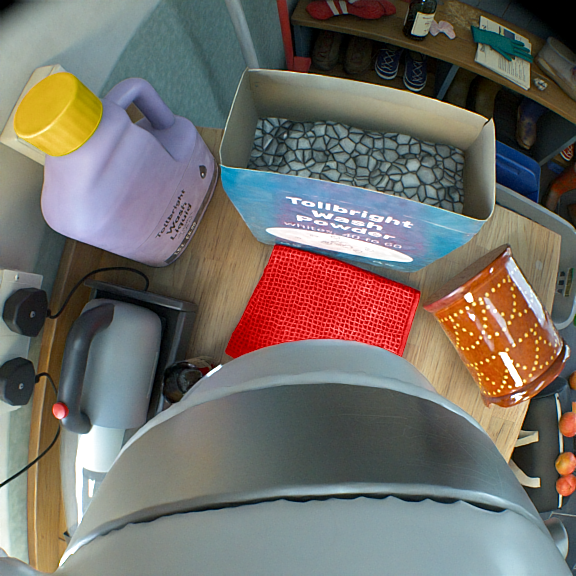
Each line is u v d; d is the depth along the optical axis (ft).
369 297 1.449
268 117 1.019
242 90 0.784
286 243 1.426
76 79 0.615
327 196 0.813
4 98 0.756
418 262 1.225
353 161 1.006
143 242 1.211
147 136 0.891
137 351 1.295
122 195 0.932
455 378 1.472
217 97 2.278
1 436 1.265
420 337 1.479
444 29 2.572
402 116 0.841
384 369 0.271
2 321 1.011
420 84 3.606
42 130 0.626
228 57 2.137
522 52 2.418
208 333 1.571
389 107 0.815
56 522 1.698
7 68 0.693
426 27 2.406
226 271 1.547
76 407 1.145
